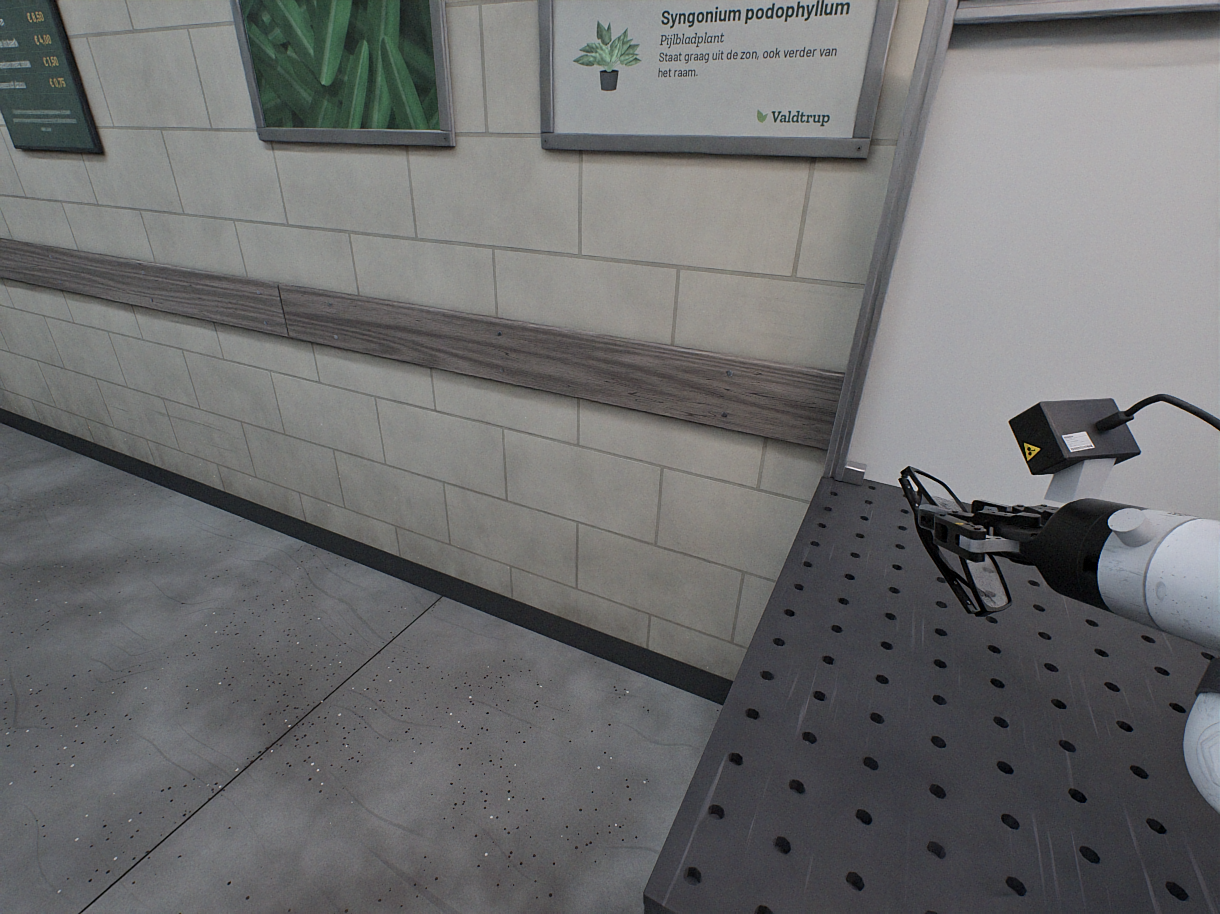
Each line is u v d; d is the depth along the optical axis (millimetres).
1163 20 609
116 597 1680
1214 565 325
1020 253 739
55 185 1764
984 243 752
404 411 1491
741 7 843
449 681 1451
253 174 1394
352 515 1771
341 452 1672
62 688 1393
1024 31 660
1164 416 735
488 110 1077
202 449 2001
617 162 1012
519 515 1459
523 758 1271
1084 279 720
